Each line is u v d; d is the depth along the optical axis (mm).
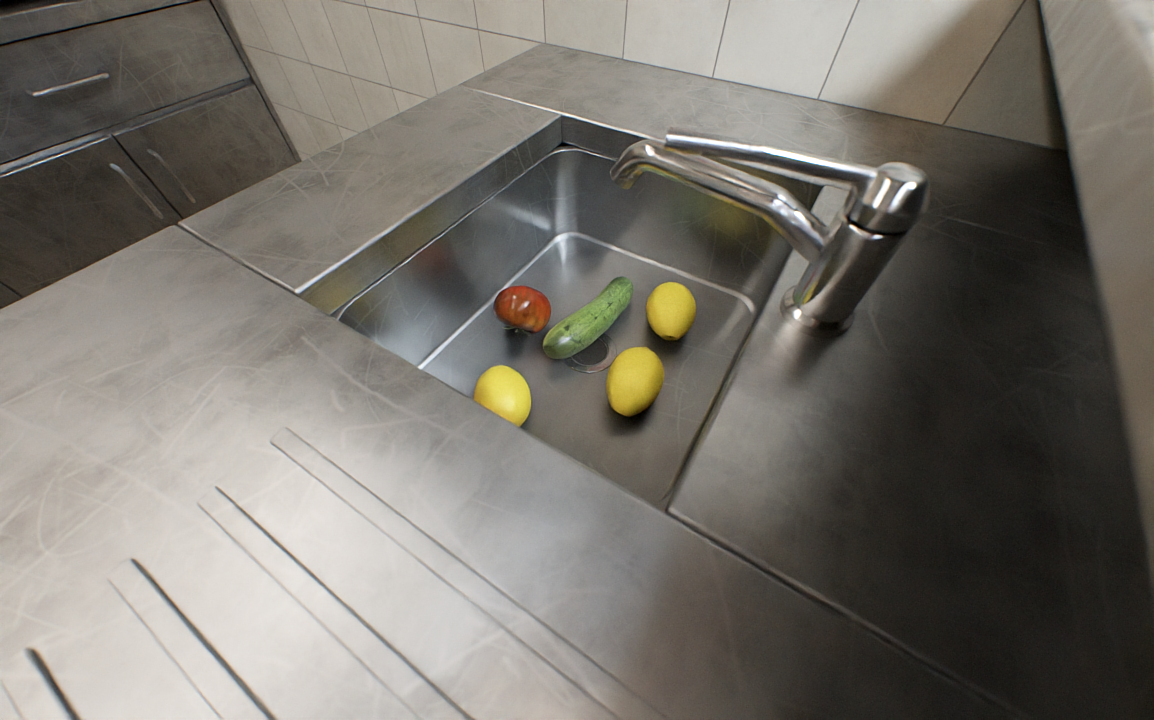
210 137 1215
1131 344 110
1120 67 178
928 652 193
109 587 211
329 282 364
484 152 484
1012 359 296
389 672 187
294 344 308
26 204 981
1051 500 235
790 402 275
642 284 606
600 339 542
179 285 347
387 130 519
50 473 248
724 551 220
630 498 237
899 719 179
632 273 621
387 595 208
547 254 649
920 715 179
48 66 927
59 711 179
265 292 342
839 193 428
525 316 491
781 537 224
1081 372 289
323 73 1080
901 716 179
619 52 664
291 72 1149
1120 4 210
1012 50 451
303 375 291
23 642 197
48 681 186
